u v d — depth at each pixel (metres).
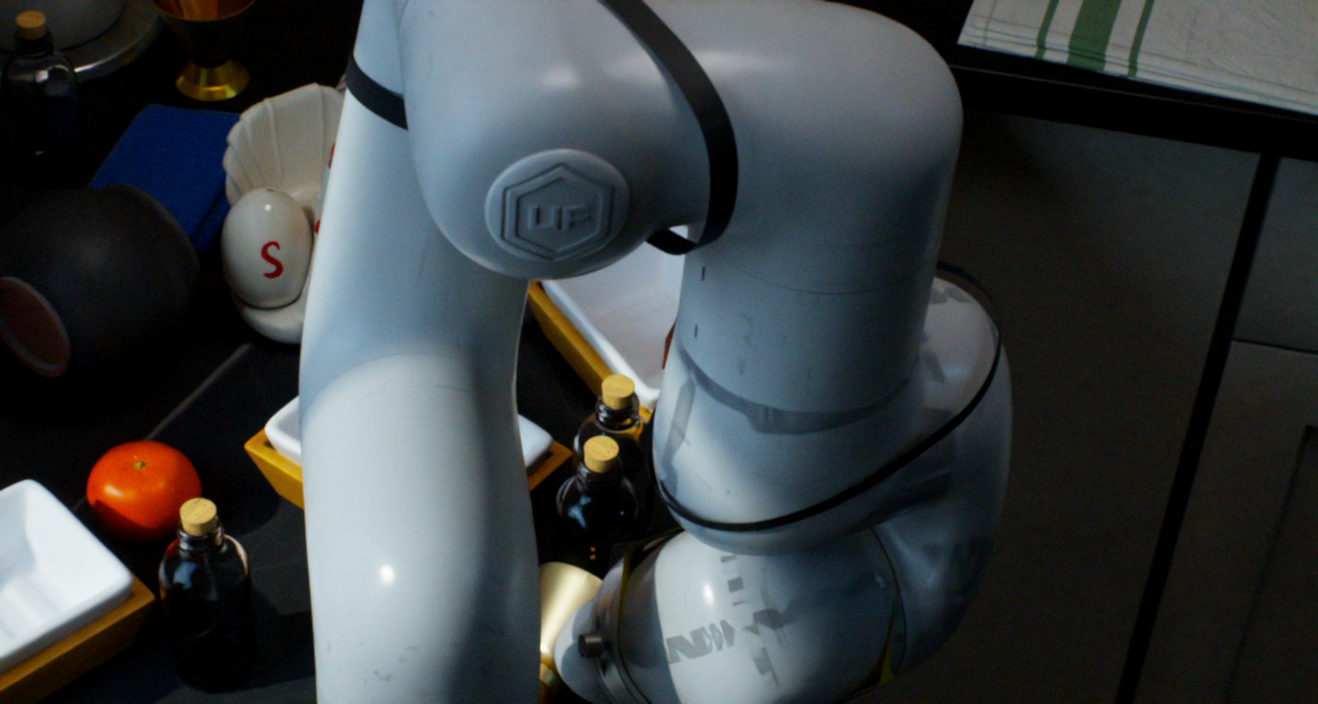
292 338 1.311
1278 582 1.809
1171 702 1.904
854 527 0.848
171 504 1.201
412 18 0.765
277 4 1.546
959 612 0.920
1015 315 1.684
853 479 0.826
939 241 0.787
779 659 0.880
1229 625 1.838
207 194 1.392
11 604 1.159
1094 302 1.664
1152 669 1.884
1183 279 1.637
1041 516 1.803
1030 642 1.892
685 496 0.840
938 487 0.854
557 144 0.715
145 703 1.149
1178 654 1.868
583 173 0.719
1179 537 1.789
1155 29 1.559
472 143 0.716
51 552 1.170
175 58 1.502
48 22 1.465
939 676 1.936
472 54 0.727
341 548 0.861
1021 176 1.608
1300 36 1.563
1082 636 1.877
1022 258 1.651
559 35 0.725
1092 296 1.661
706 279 0.788
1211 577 1.809
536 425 1.223
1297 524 1.769
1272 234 1.599
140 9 1.515
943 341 0.843
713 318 0.792
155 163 1.410
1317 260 1.605
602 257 0.747
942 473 0.849
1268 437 1.711
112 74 1.483
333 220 0.906
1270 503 1.751
